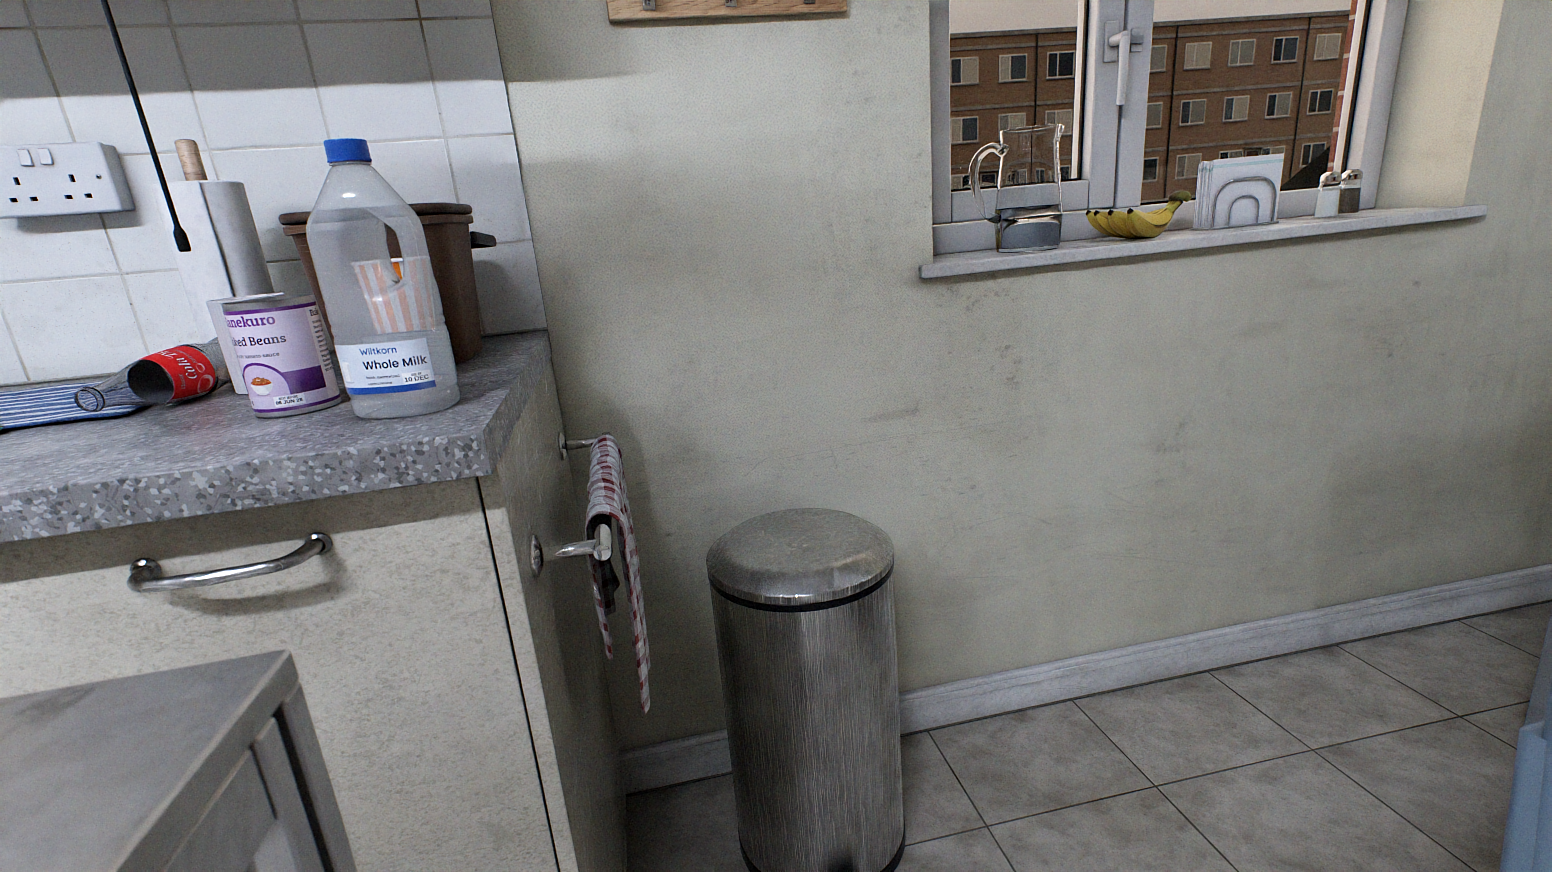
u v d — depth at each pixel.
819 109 1.169
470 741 0.706
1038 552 1.484
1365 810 1.262
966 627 1.498
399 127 1.054
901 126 1.202
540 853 0.755
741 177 1.173
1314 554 1.631
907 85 1.187
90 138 0.989
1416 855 1.176
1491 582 1.741
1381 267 1.463
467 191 1.093
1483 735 1.404
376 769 0.694
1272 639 1.655
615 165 1.131
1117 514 1.497
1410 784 1.308
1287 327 1.457
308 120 1.031
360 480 0.582
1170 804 1.303
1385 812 1.256
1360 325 1.491
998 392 1.369
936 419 1.358
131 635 0.618
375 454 0.579
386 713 0.681
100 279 1.033
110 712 0.283
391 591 0.651
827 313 1.262
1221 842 1.222
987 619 1.503
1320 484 1.581
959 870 1.209
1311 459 1.558
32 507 0.542
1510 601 1.771
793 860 1.155
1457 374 1.574
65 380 1.058
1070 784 1.362
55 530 0.549
